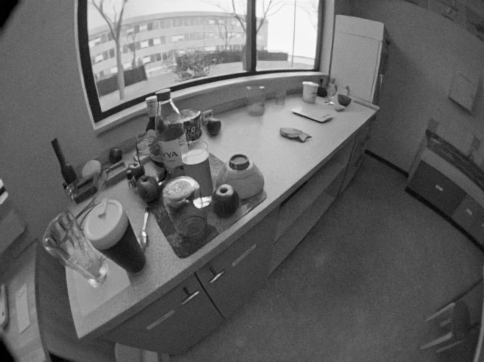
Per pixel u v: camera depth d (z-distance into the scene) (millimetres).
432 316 620
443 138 1380
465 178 1009
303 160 642
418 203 1632
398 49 1375
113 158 598
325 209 1462
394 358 570
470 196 980
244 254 586
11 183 239
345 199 1716
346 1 1326
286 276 1155
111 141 637
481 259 781
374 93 1483
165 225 415
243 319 933
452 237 1174
